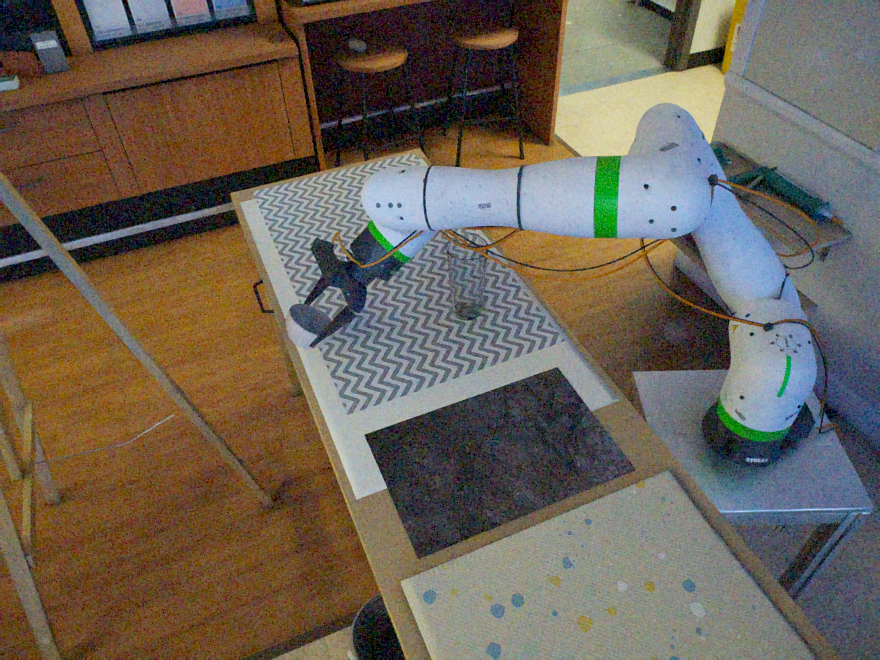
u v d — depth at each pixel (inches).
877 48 72.18
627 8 203.58
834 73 77.78
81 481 86.80
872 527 79.58
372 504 44.86
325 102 138.90
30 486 63.93
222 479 86.58
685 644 37.69
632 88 164.42
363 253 48.55
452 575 40.73
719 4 162.62
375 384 52.38
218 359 101.90
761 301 48.29
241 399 96.14
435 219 42.30
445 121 146.85
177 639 72.15
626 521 43.11
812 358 44.88
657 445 47.72
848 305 85.61
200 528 81.62
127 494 85.27
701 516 43.41
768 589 40.06
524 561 41.33
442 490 45.37
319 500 84.06
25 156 103.38
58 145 104.30
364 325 57.16
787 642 37.64
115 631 72.88
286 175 124.74
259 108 113.35
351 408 50.72
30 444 67.48
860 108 76.10
